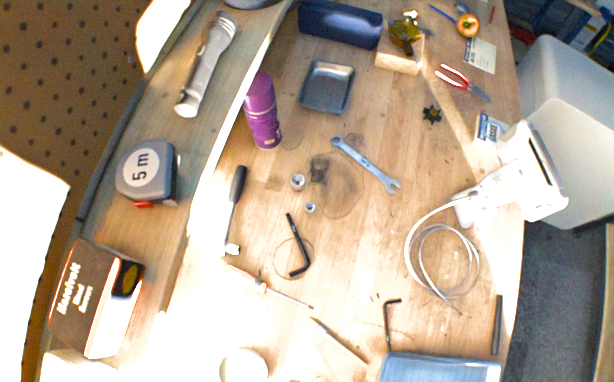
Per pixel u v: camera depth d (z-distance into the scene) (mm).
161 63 393
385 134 714
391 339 588
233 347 584
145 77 378
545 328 1411
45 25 178
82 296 252
